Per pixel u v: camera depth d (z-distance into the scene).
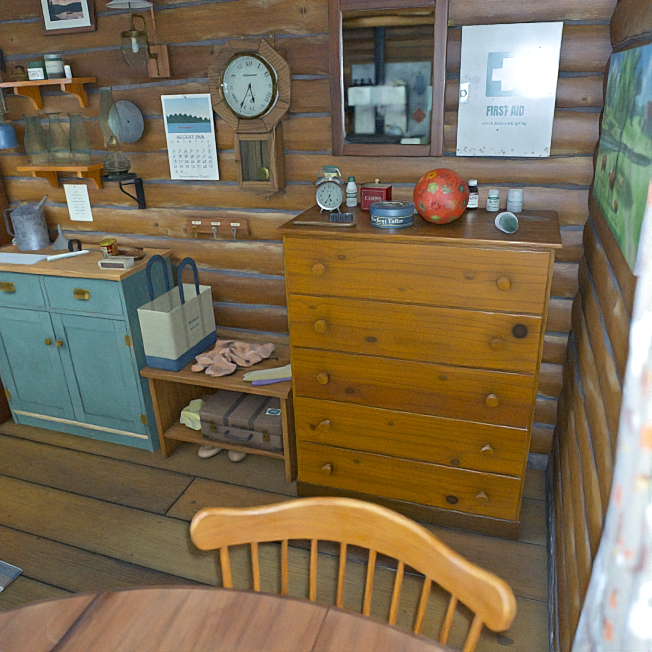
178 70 2.242
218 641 0.904
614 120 1.361
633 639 0.538
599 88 1.807
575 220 1.993
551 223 1.809
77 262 2.435
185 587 1.010
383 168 2.136
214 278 2.582
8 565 1.990
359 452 2.119
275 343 2.609
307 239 1.847
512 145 1.830
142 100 2.343
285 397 2.191
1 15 2.400
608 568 0.681
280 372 2.295
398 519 0.986
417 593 1.851
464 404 1.899
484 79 1.780
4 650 0.893
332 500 1.032
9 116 2.595
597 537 1.188
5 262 2.474
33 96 2.453
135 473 2.481
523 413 1.842
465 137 1.867
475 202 2.000
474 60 1.768
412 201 2.150
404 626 1.738
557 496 1.963
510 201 1.957
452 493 2.057
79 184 2.618
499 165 2.000
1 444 2.711
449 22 1.866
